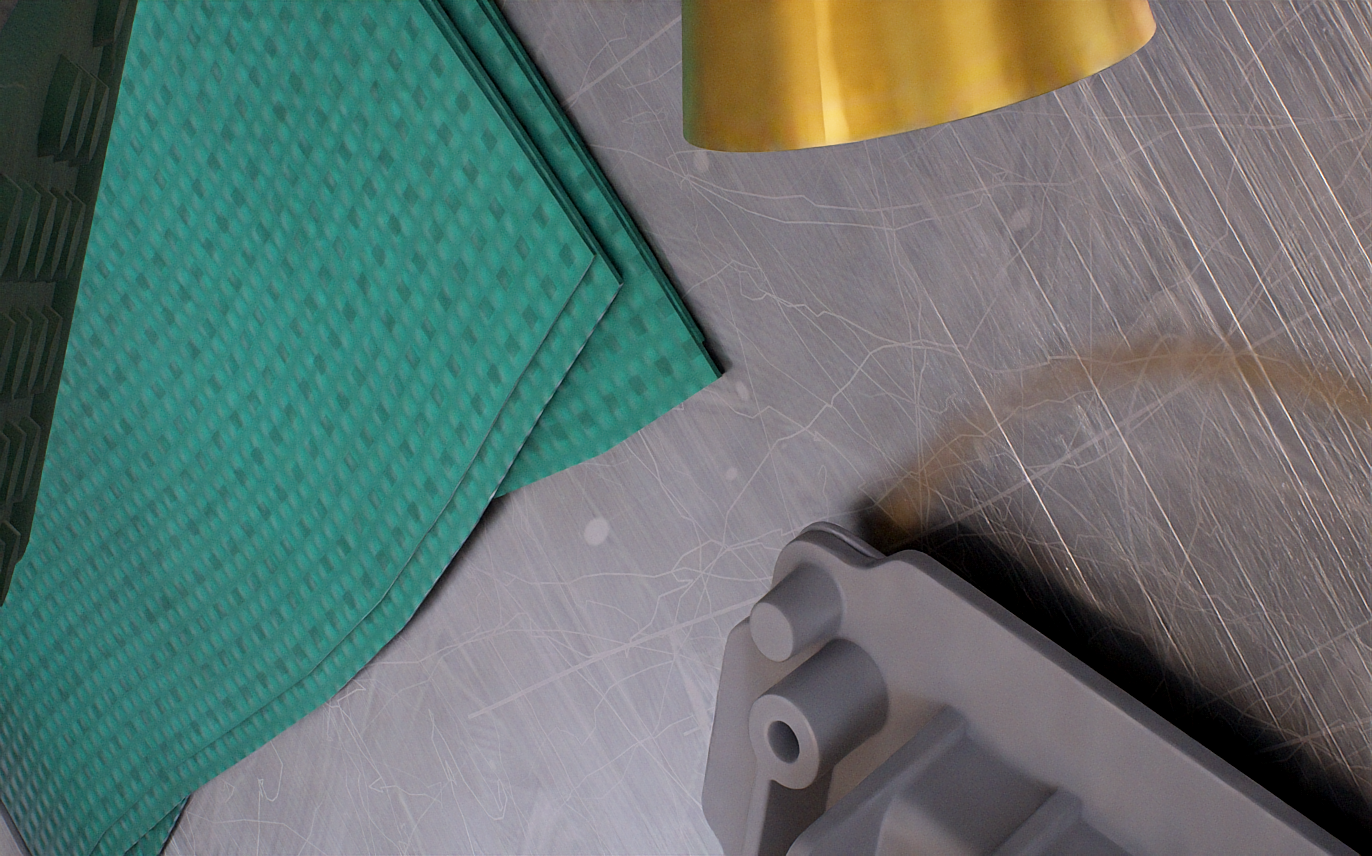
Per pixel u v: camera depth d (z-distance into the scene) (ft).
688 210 1.166
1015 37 0.908
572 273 1.197
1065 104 1.038
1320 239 0.988
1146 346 1.048
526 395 1.239
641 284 1.187
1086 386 1.070
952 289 1.095
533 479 1.263
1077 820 1.094
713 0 0.937
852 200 1.112
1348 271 0.985
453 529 1.295
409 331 1.267
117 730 1.514
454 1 1.203
